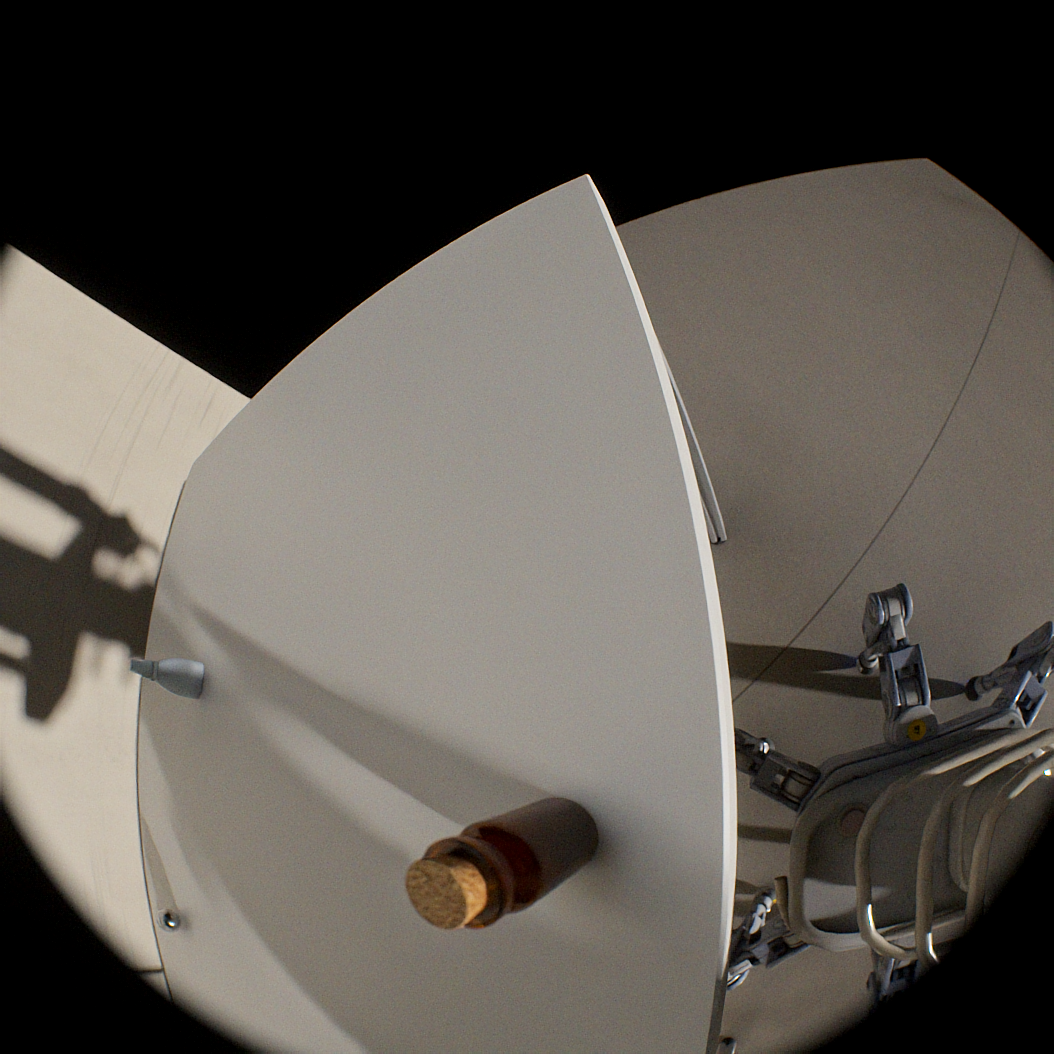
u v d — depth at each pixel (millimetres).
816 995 330
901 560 619
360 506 215
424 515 185
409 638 164
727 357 980
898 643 433
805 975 372
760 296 985
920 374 680
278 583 238
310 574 220
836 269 875
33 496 406
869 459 713
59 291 419
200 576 342
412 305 282
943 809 207
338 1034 95
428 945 106
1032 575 426
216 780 217
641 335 159
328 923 129
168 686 243
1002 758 190
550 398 171
